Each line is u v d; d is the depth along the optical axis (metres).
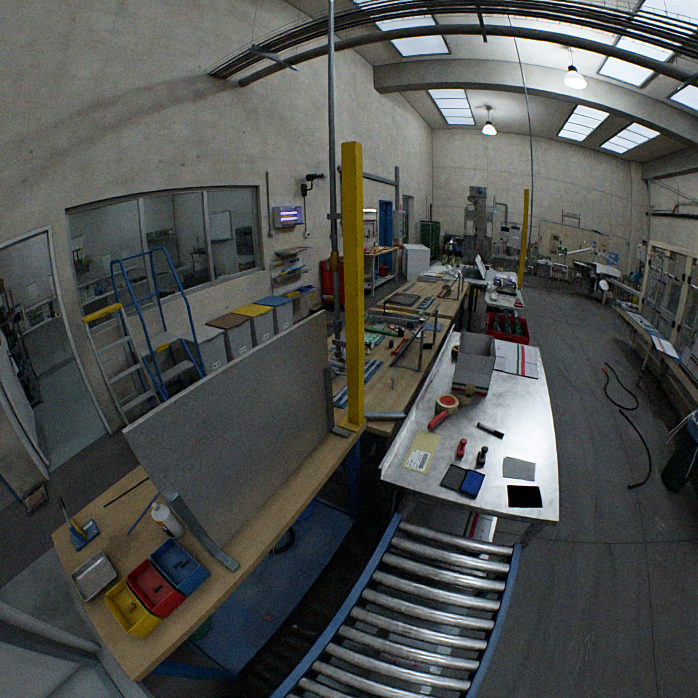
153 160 1.965
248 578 1.056
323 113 4.027
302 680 0.347
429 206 11.372
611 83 2.354
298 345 0.846
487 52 3.389
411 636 0.489
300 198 4.161
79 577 0.348
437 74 4.463
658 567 0.597
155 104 1.665
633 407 2.199
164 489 0.470
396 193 7.617
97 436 2.050
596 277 6.277
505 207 10.324
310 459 0.993
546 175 8.792
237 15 1.703
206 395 0.565
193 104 2.049
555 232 7.778
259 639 0.738
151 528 0.635
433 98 6.770
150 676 0.388
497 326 2.146
